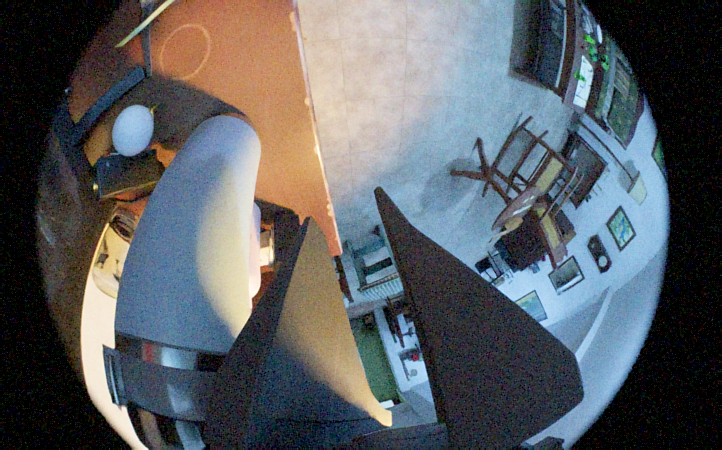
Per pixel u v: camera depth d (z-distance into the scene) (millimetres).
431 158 1220
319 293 63
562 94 474
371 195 1350
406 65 715
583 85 355
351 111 857
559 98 899
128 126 73
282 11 96
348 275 2312
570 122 1171
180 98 119
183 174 82
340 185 1208
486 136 1163
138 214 186
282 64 137
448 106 930
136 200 166
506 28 498
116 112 78
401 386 3192
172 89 108
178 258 57
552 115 1068
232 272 80
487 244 3251
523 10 337
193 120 143
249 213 121
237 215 101
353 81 741
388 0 448
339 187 1218
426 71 750
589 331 690
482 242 3017
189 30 72
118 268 124
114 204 102
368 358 4238
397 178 1288
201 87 123
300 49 131
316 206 295
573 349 735
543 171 954
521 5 310
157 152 145
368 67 700
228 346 56
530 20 381
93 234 66
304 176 247
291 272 54
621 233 702
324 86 730
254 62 127
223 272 74
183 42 78
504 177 1323
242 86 140
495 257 3833
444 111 953
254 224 230
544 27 312
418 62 708
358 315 4521
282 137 197
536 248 2262
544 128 1195
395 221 51
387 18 521
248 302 89
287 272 54
